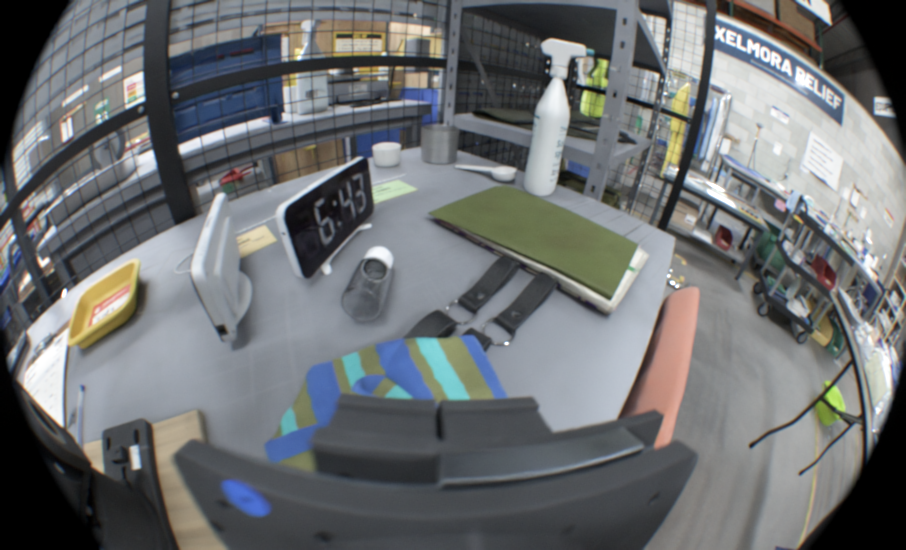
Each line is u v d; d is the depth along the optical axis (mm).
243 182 1816
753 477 463
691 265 1811
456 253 341
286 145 606
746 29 1683
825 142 1327
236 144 484
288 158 2050
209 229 189
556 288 300
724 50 2216
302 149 2109
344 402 61
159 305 213
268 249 321
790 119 1806
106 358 129
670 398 182
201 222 368
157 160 293
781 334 1128
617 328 253
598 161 514
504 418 63
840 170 1190
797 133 1786
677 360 217
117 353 142
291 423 155
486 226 369
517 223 383
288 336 220
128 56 173
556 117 418
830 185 1476
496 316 262
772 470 427
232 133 528
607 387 199
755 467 499
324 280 285
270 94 531
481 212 401
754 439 619
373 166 585
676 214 2035
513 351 230
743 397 833
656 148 3899
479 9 615
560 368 216
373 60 543
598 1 353
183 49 1720
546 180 485
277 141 560
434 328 222
